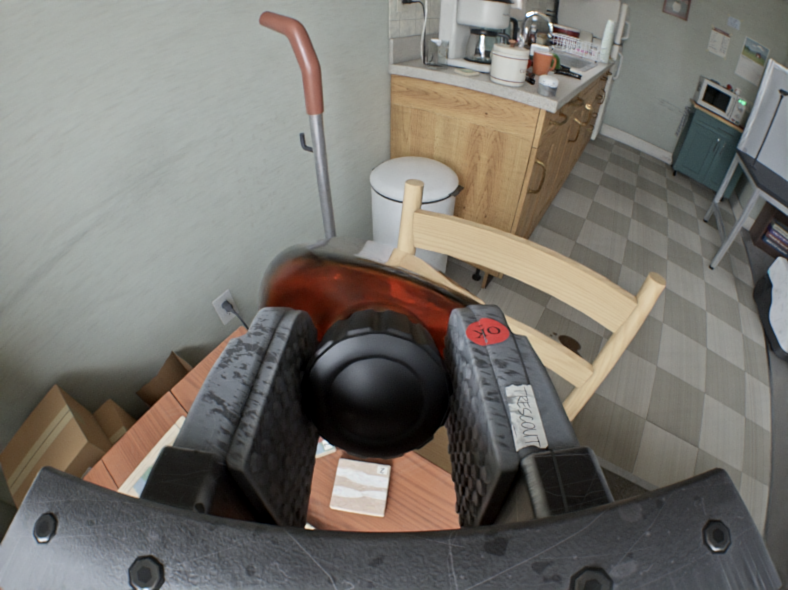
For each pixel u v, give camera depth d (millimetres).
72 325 605
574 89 1072
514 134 1073
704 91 2020
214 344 1077
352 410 70
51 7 261
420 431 72
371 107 1197
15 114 315
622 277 1717
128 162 591
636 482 1001
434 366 70
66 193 489
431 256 1262
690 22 1881
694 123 2251
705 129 2208
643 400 1228
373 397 69
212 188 827
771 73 1175
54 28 293
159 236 749
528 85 1013
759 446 1001
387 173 1126
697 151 2390
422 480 390
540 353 548
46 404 512
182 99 627
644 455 1070
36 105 346
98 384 718
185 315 925
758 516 788
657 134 2857
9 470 385
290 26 437
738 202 2362
